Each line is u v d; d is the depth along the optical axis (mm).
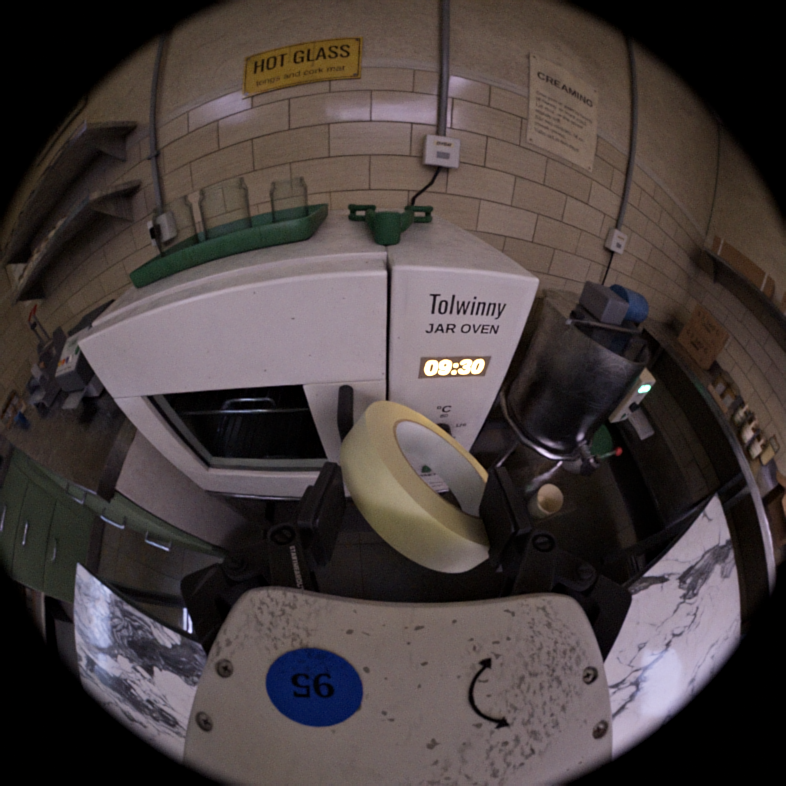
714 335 435
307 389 257
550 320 503
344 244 225
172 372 213
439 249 218
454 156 411
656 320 806
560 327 469
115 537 635
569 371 478
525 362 646
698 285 556
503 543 79
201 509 484
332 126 352
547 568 57
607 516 922
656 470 796
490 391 289
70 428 230
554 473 866
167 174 303
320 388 258
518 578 56
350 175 463
